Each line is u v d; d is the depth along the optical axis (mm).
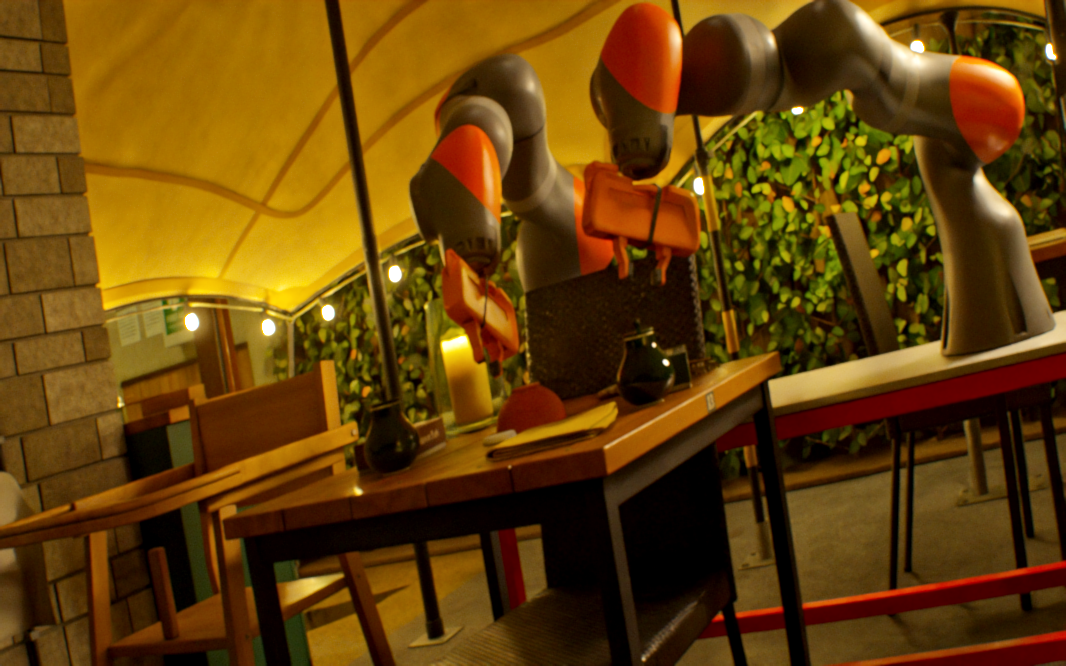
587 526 2080
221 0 4176
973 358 1938
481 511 1408
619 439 1314
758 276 5284
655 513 2001
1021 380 1861
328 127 4818
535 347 2165
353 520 1528
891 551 2969
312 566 6307
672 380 1582
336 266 5548
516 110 2134
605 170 1623
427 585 4129
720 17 1738
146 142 4289
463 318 1681
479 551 5629
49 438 2645
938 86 1933
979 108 1938
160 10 3977
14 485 2152
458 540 5894
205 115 4433
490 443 1661
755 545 4199
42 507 2597
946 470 4443
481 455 1553
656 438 1402
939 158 2058
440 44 4619
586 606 1902
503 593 2181
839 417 2030
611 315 2074
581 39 4544
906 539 3310
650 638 1625
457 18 4542
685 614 1721
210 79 4346
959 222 2030
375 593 5277
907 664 2002
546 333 2154
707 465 1946
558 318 2141
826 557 3749
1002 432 2686
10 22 2691
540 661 1663
